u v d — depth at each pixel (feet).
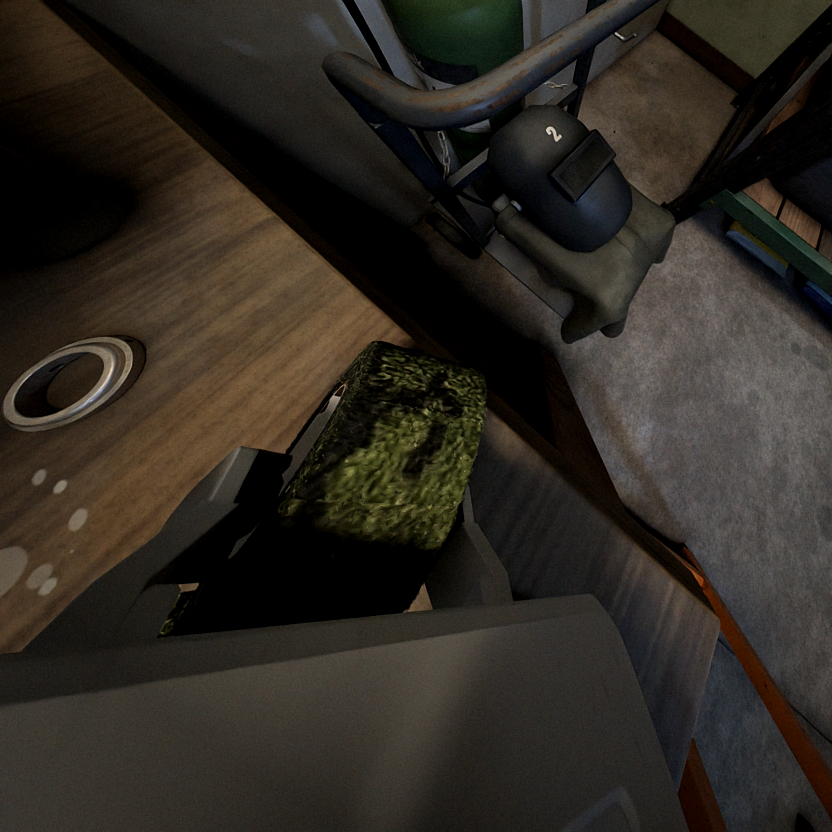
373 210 2.315
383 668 0.200
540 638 0.283
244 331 0.537
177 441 0.464
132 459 0.445
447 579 0.329
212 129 1.036
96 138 0.595
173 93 1.033
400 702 0.194
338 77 0.622
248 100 1.304
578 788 0.220
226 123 1.225
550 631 0.294
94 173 0.571
